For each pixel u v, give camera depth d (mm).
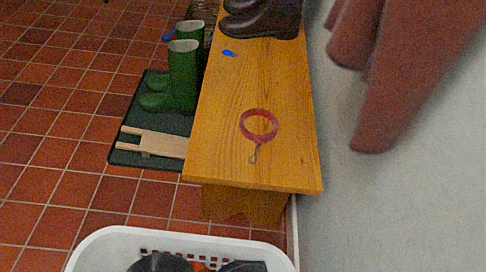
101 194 1158
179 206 1157
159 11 2018
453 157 356
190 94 1343
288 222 1111
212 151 765
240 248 820
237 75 960
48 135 1307
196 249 840
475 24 286
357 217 589
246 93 912
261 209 1038
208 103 871
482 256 304
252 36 1091
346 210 646
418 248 399
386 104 374
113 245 840
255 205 1020
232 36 1078
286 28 1078
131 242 838
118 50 1718
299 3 1010
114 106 1447
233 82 938
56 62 1607
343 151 703
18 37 1709
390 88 359
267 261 842
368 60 424
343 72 764
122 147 1217
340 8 437
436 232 370
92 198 1146
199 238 815
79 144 1292
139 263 851
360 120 413
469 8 276
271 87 939
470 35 296
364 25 379
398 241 445
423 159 410
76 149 1275
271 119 840
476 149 325
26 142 1274
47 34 1751
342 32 400
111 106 1446
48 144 1278
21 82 1494
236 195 977
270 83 951
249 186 733
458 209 340
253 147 785
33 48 1661
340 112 753
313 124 856
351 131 669
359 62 425
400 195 454
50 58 1622
